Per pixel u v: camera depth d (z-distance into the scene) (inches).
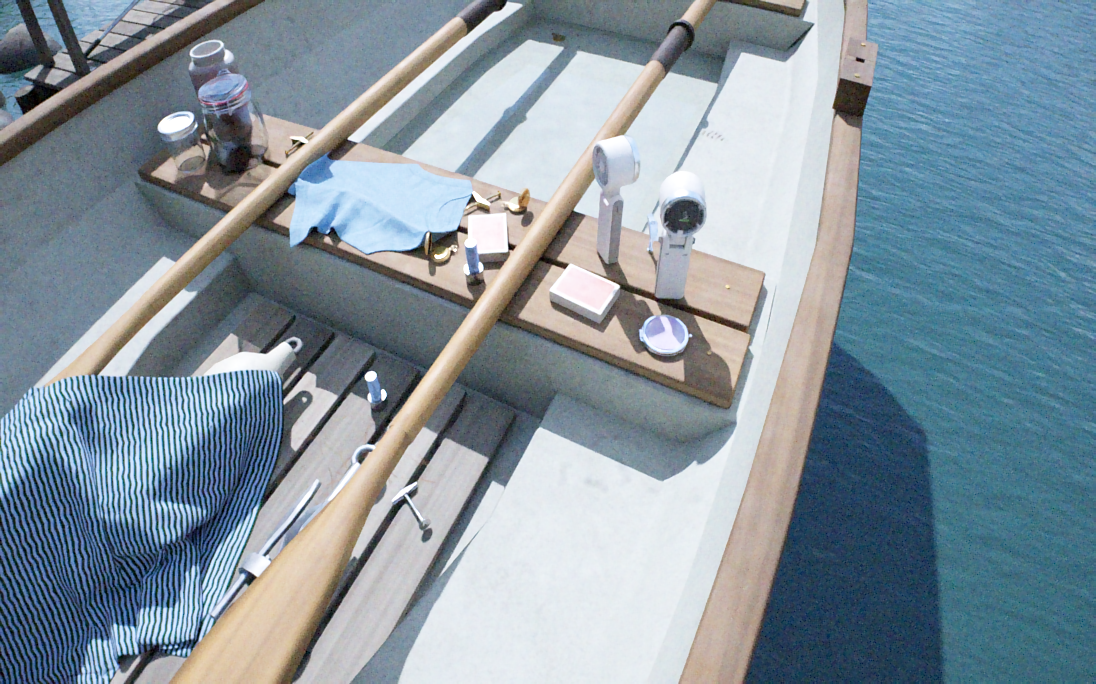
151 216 50.03
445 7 75.79
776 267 42.15
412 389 44.27
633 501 34.88
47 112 42.03
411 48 70.12
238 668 24.09
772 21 67.69
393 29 70.28
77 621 32.39
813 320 27.97
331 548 27.28
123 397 34.55
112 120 47.35
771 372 32.88
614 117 48.36
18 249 41.91
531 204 44.53
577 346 36.71
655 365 35.20
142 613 32.46
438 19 74.80
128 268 47.72
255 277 48.99
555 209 41.48
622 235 42.29
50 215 43.83
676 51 56.14
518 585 32.00
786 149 53.87
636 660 26.69
